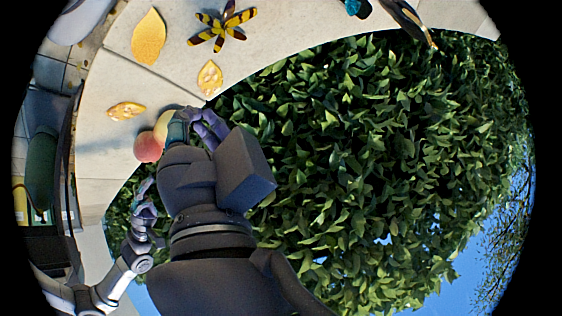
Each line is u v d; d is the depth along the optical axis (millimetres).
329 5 135
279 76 453
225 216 51
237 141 58
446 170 285
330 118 362
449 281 149
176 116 84
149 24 80
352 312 276
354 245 380
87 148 175
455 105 213
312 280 414
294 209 440
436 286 173
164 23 96
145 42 99
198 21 120
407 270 273
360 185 340
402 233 285
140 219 180
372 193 468
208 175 57
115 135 219
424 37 96
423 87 274
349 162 401
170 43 130
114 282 113
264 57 232
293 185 428
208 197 56
